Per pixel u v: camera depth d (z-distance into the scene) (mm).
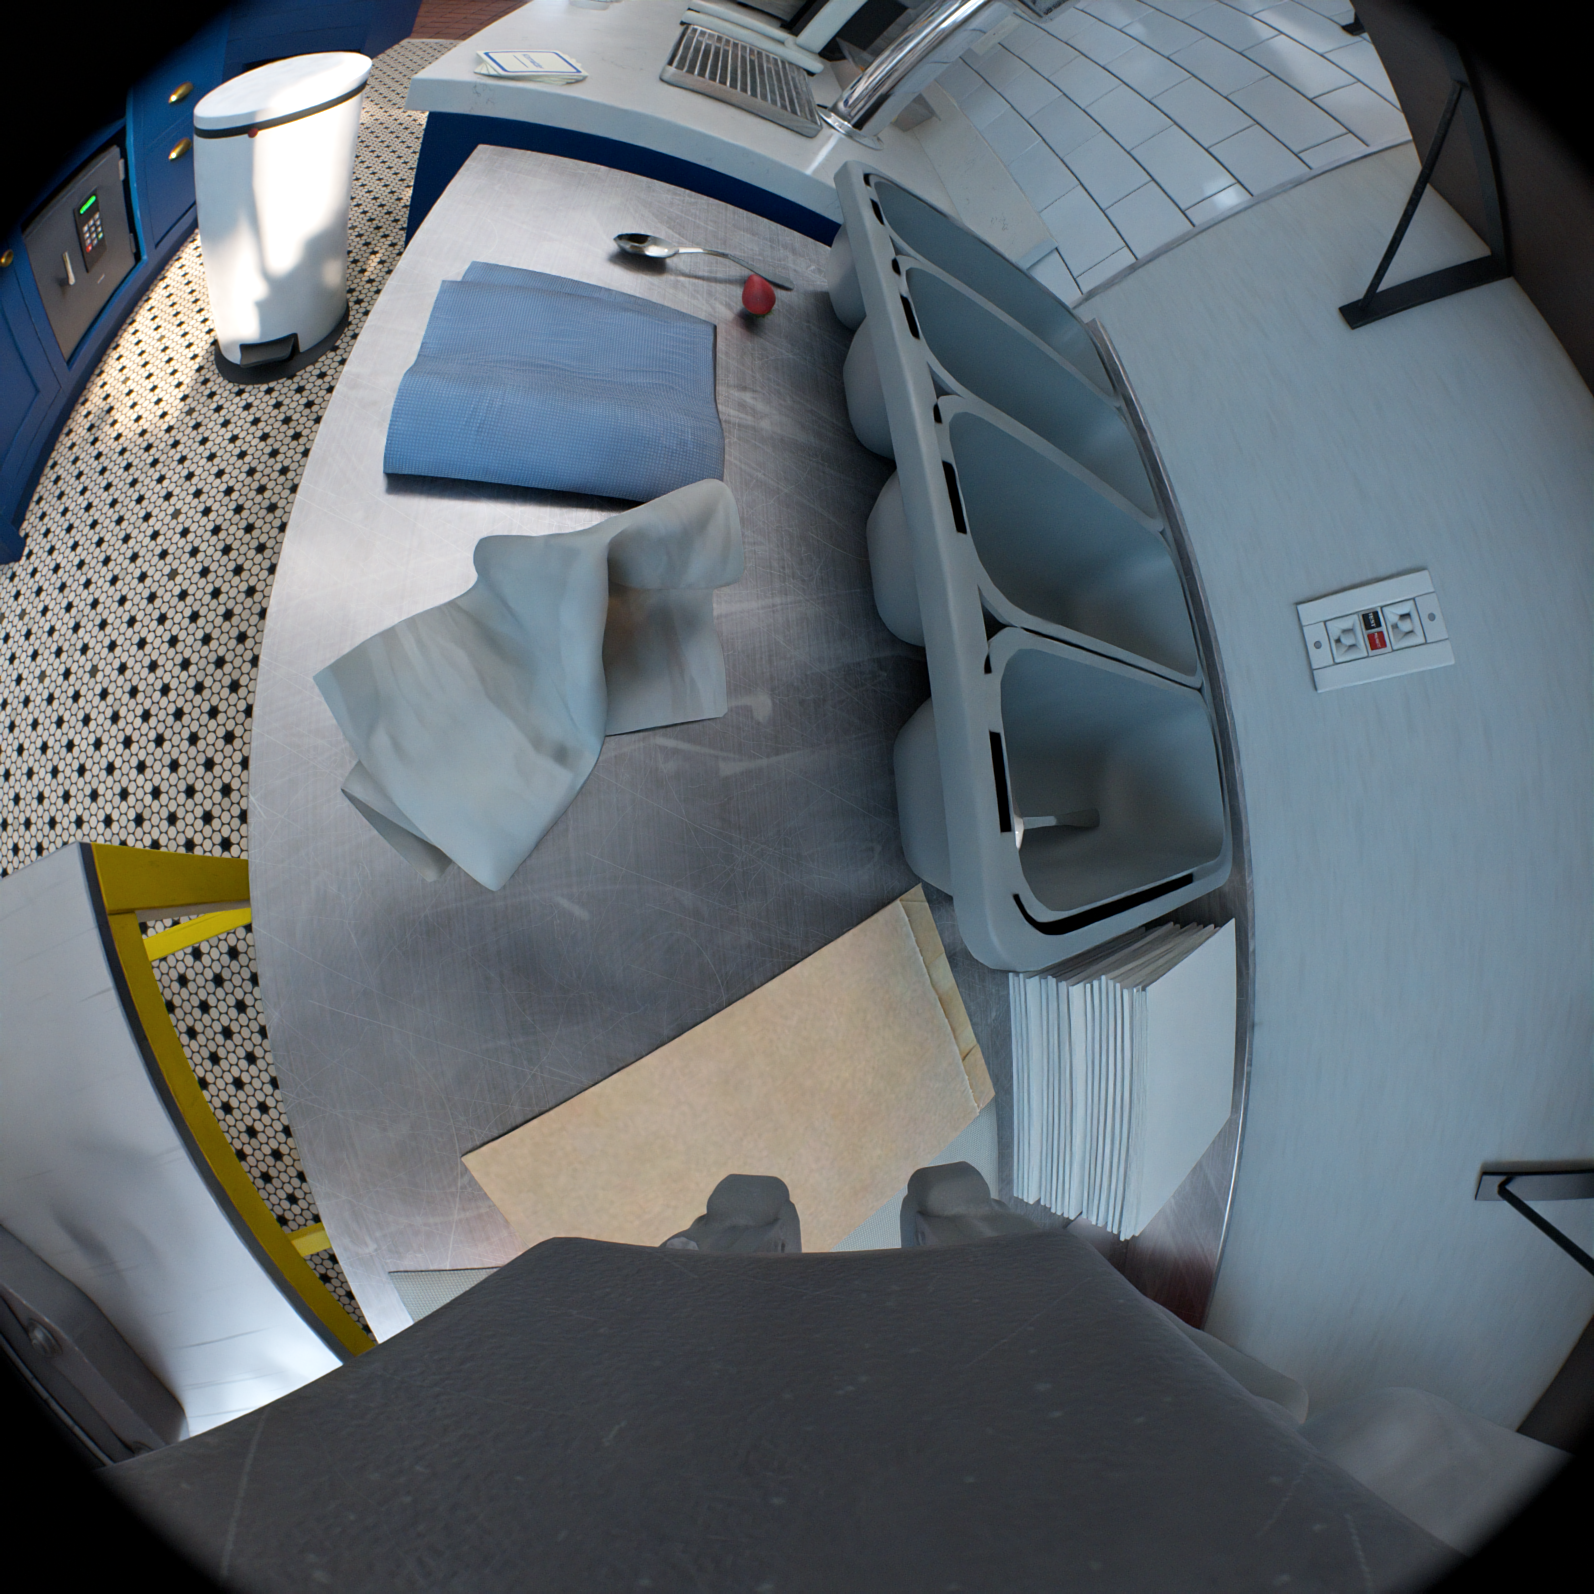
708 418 245
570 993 198
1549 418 115
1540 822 182
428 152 216
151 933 530
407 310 168
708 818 240
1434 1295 166
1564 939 159
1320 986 324
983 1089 312
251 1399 87
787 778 264
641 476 222
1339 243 201
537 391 187
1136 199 342
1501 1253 131
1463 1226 172
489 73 160
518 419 183
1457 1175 193
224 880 288
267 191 264
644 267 246
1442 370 179
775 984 246
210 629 638
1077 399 356
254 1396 90
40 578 340
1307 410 289
